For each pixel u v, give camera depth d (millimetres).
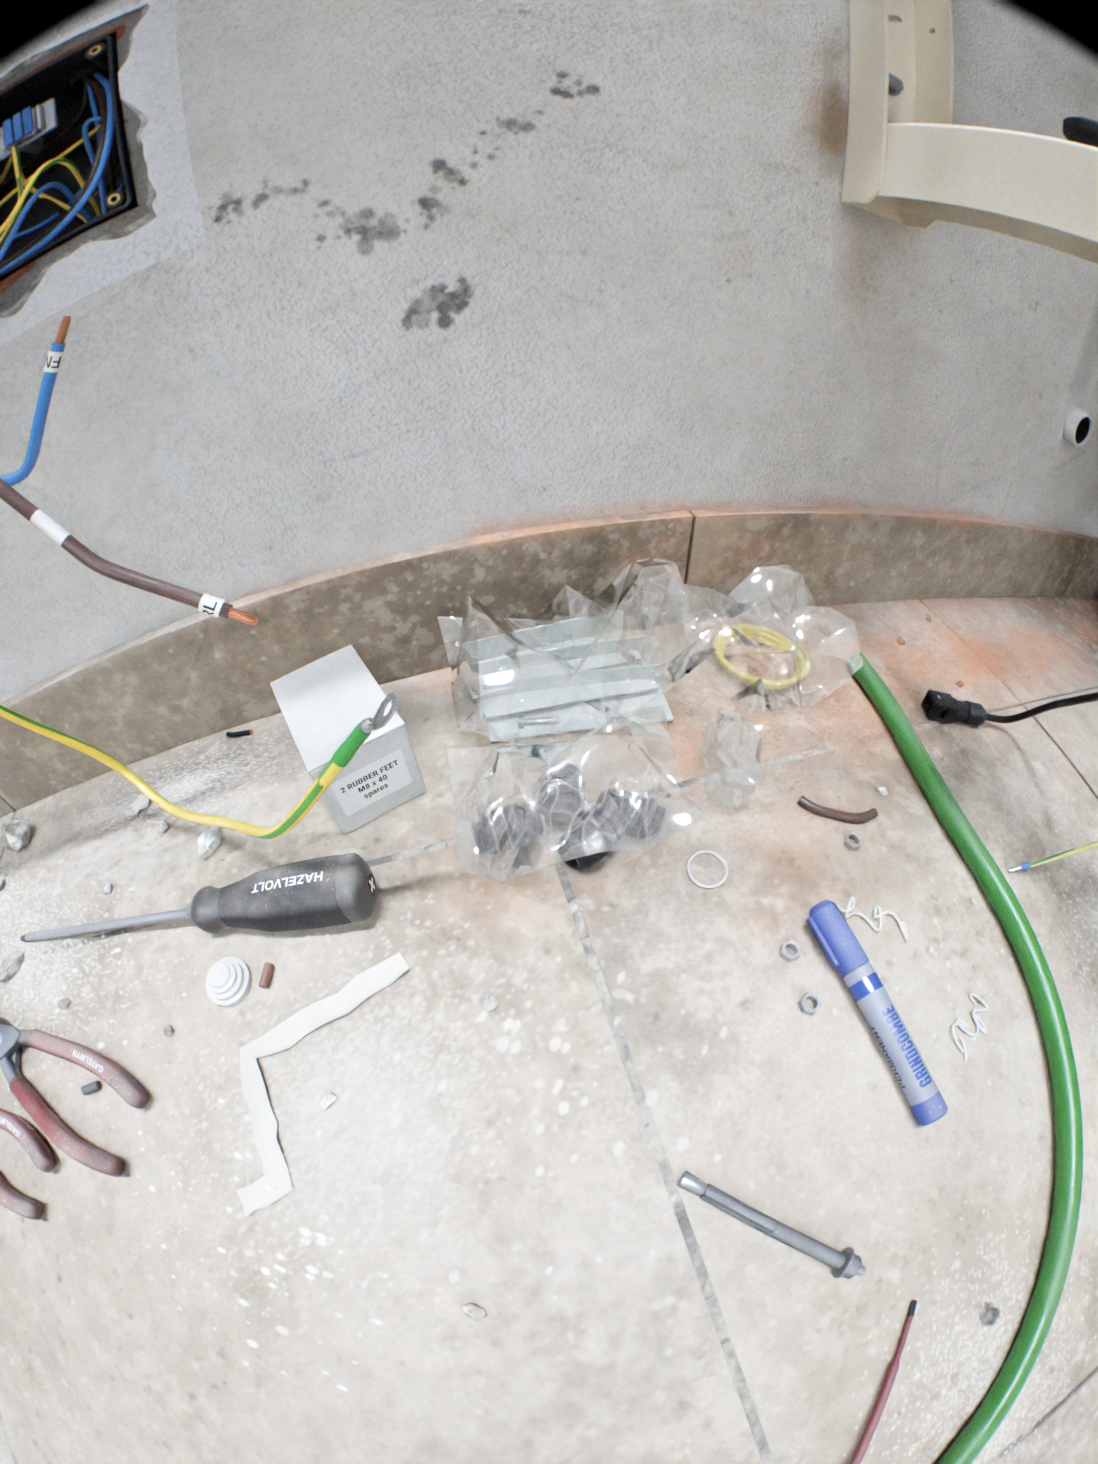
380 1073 247
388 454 270
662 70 89
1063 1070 209
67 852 324
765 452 322
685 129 125
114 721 333
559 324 227
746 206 169
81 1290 168
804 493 357
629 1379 167
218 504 256
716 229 183
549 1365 172
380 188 137
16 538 207
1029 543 421
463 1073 247
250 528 277
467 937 286
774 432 309
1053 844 303
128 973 273
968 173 81
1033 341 230
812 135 119
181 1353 160
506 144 129
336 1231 205
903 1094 229
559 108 112
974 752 350
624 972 273
